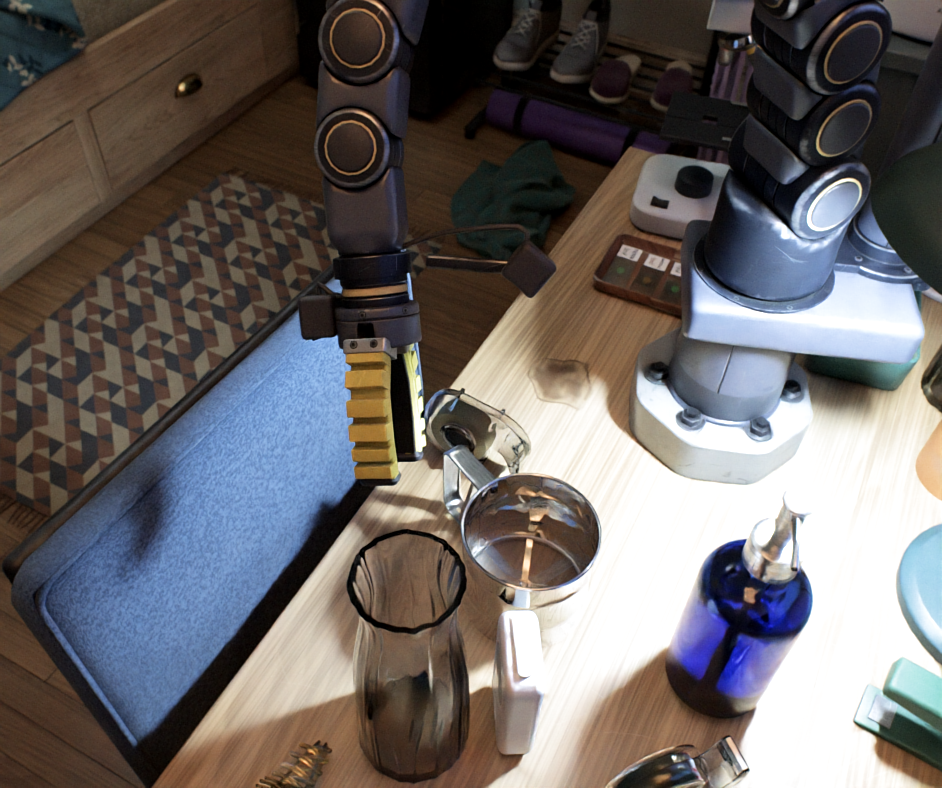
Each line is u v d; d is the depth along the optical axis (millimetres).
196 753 642
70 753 1371
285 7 2579
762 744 656
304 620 715
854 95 584
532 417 865
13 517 1658
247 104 2625
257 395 682
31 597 559
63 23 1866
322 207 2311
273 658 693
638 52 2584
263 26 2522
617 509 794
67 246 2191
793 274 677
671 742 656
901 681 628
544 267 508
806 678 692
